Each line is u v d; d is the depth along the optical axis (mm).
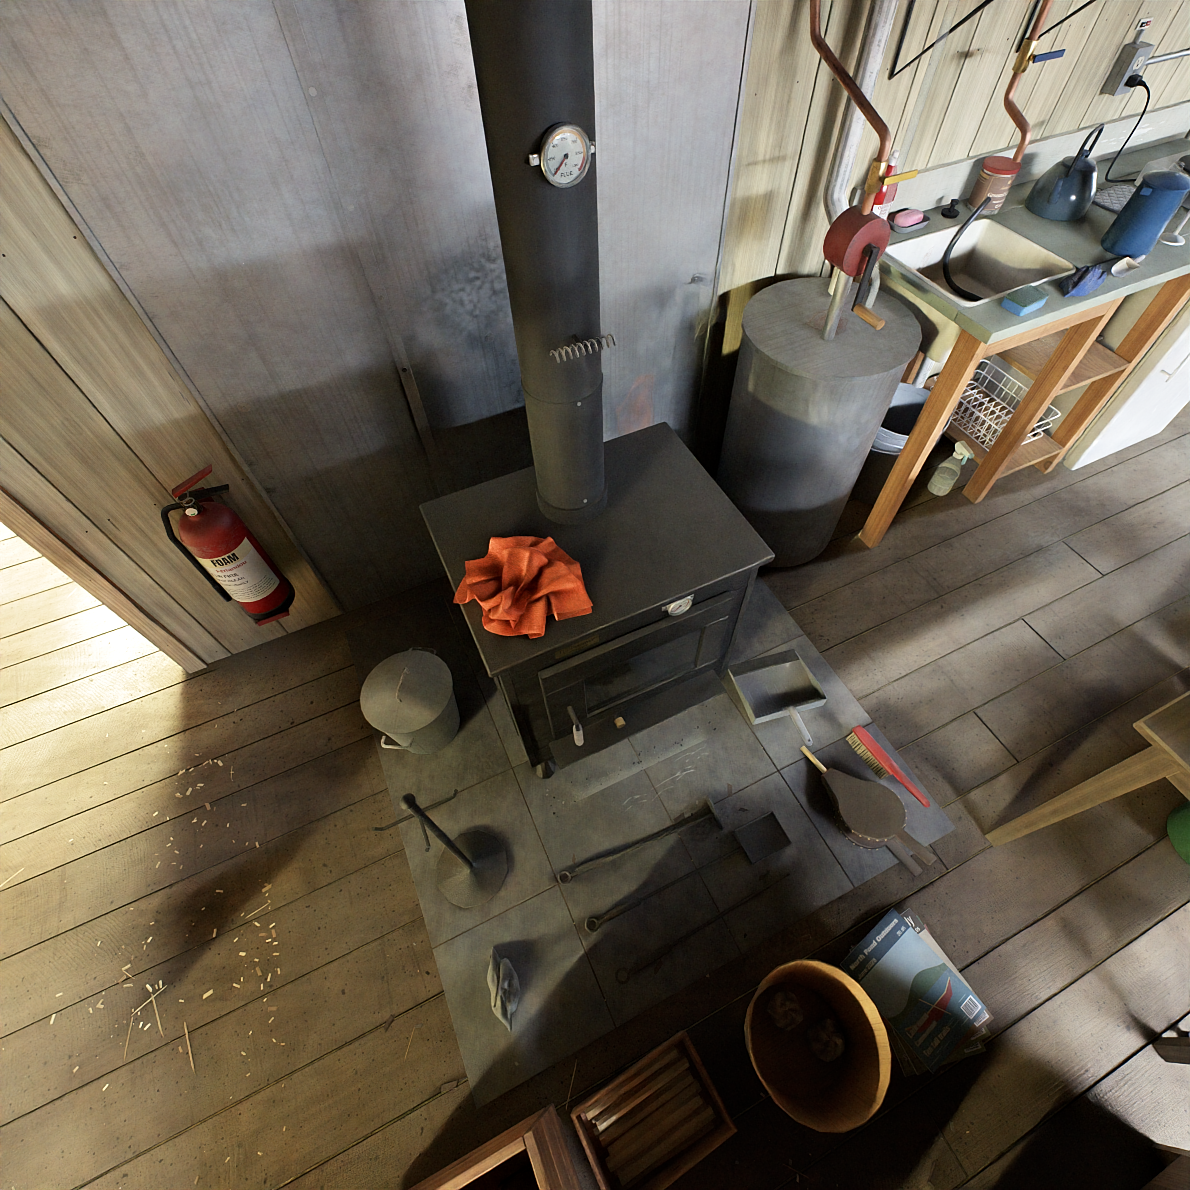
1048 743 1879
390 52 1103
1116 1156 1348
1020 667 2028
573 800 1804
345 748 1914
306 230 1249
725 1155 1361
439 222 1346
